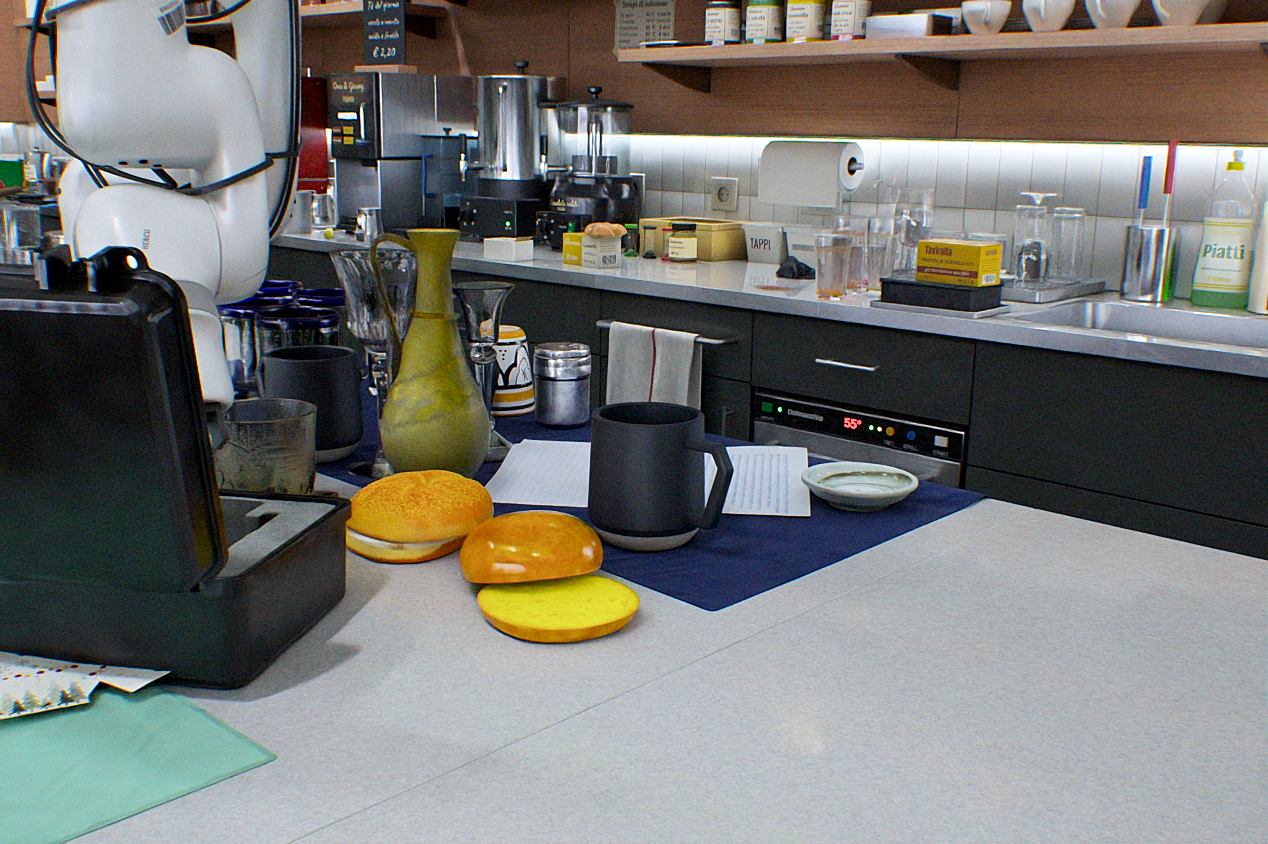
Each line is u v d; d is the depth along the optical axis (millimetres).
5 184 5489
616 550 927
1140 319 2353
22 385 590
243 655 683
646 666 729
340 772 603
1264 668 740
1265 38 2057
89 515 615
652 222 3130
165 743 627
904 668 732
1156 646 770
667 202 3360
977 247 2133
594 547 825
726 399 2550
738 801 583
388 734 642
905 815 574
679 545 928
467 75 3816
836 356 2351
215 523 634
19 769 599
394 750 625
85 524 618
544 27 3561
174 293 584
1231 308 2340
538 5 3564
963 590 860
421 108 3534
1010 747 639
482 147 3361
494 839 549
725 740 641
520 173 3326
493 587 815
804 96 3002
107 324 569
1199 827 568
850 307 2289
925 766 618
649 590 850
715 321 2538
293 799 578
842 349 2339
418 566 889
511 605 784
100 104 789
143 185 831
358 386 1159
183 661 682
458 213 3559
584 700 684
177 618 676
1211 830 565
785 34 2916
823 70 2955
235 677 683
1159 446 1963
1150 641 778
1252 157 2358
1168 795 595
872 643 767
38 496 615
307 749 625
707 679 713
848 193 2976
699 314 2564
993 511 1043
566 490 1077
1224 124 2372
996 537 975
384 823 560
